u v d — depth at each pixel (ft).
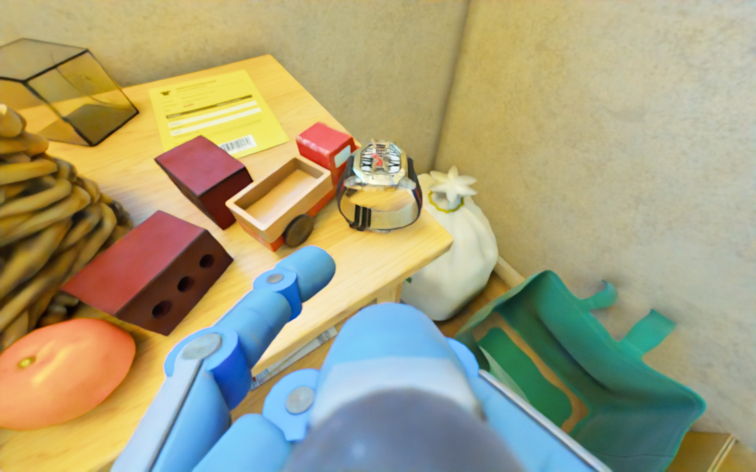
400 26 2.048
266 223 0.739
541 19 1.902
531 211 2.691
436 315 2.874
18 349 0.547
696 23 1.413
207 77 1.478
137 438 0.190
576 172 2.166
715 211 1.653
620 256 2.190
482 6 2.185
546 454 0.167
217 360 0.241
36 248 0.654
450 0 2.139
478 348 2.358
